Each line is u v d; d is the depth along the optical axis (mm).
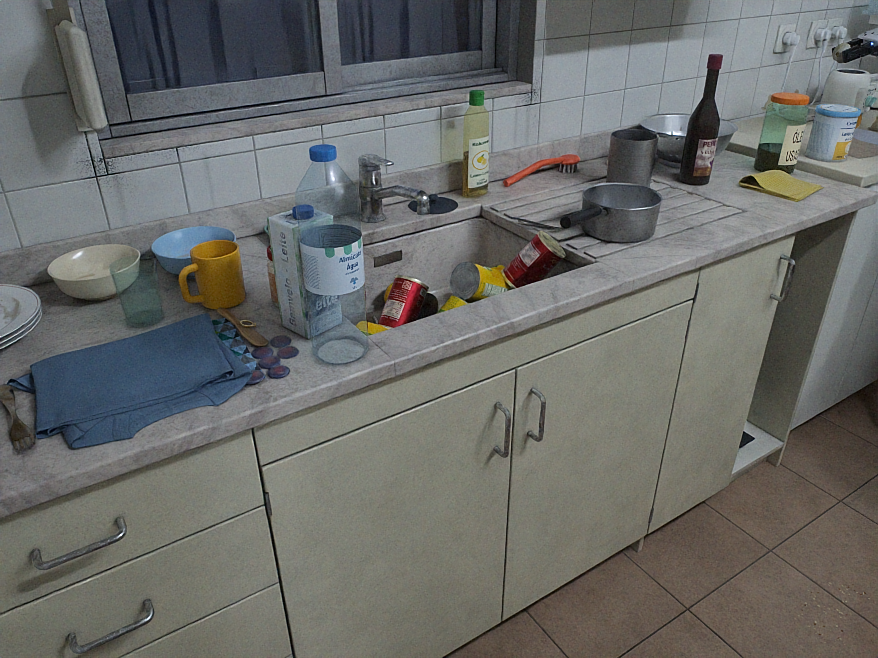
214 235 1340
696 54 1991
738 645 1595
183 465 924
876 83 2291
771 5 2081
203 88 1366
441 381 1128
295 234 997
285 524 1071
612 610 1681
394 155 1583
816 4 2198
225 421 912
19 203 1209
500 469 1316
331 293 959
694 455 1739
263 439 979
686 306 1434
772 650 1583
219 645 1102
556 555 1569
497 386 1210
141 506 915
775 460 2116
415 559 1288
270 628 1150
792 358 1969
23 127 1165
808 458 2153
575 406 1365
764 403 2092
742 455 2023
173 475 922
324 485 1082
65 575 895
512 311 1161
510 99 1696
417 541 1269
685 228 1475
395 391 1081
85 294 1161
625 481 1601
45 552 866
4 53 1108
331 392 989
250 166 1409
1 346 1037
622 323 1335
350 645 1289
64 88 1174
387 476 1152
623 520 1676
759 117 2231
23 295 1147
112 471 851
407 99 1570
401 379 1077
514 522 1418
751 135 2041
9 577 853
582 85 1804
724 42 2035
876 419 2319
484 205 1604
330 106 1514
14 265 1228
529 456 1350
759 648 1588
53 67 1153
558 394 1318
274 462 1012
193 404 936
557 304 1183
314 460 1048
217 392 955
